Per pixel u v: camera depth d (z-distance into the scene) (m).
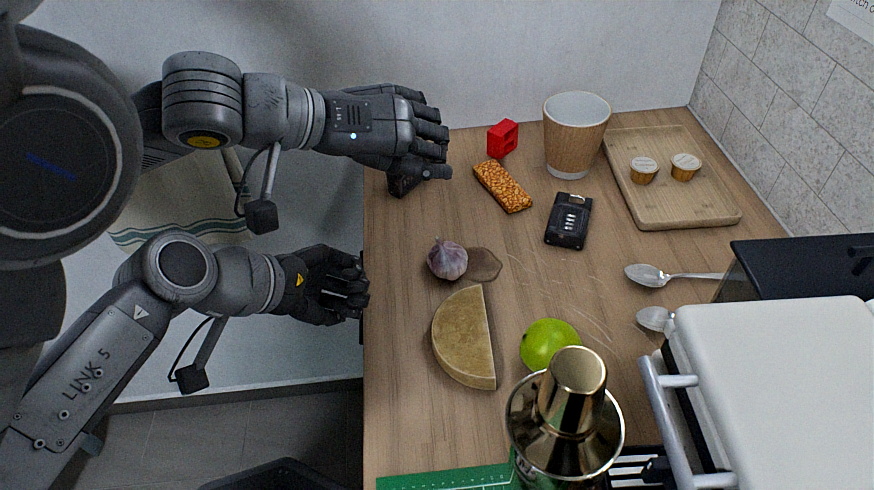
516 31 0.838
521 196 0.796
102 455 1.497
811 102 0.665
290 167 0.991
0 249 0.210
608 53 0.880
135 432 1.541
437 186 0.848
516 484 0.447
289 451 1.477
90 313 0.367
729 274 0.678
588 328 0.643
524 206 0.792
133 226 0.977
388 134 0.510
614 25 0.845
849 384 0.284
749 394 0.284
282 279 0.504
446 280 0.710
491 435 0.558
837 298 0.325
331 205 1.069
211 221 0.989
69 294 1.189
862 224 0.606
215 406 1.587
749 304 0.326
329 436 1.501
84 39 0.782
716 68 0.865
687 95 0.954
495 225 0.778
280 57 0.833
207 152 0.870
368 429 0.571
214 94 0.425
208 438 1.516
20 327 0.234
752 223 0.749
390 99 0.518
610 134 0.900
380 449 0.554
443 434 0.562
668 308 0.656
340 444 1.482
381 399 0.595
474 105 0.930
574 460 0.372
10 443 0.303
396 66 0.863
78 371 0.344
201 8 0.767
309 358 1.469
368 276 0.724
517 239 0.755
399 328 0.661
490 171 0.842
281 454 1.472
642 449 0.497
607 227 0.761
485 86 0.905
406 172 0.542
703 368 0.299
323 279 0.603
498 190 0.808
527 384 0.420
